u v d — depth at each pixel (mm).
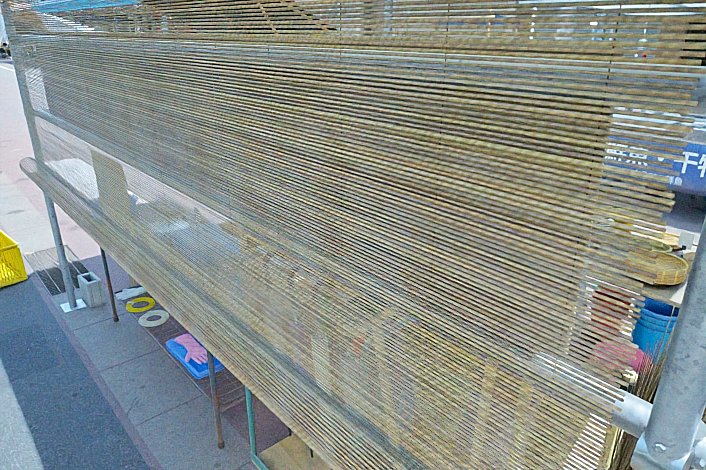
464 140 689
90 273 3668
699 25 462
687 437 572
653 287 2453
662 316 2852
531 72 651
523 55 596
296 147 993
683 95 484
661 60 491
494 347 738
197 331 1396
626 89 521
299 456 2170
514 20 594
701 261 513
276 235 1135
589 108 555
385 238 861
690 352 538
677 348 550
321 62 956
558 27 558
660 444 584
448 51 673
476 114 665
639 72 561
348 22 801
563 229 612
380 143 813
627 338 585
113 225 2046
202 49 1298
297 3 882
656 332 2896
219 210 1330
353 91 831
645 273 552
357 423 1025
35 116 3118
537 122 603
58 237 3395
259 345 1272
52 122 2569
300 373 1197
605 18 520
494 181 669
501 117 638
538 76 589
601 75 588
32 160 3041
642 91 510
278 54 1056
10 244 4007
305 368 1189
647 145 520
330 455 992
